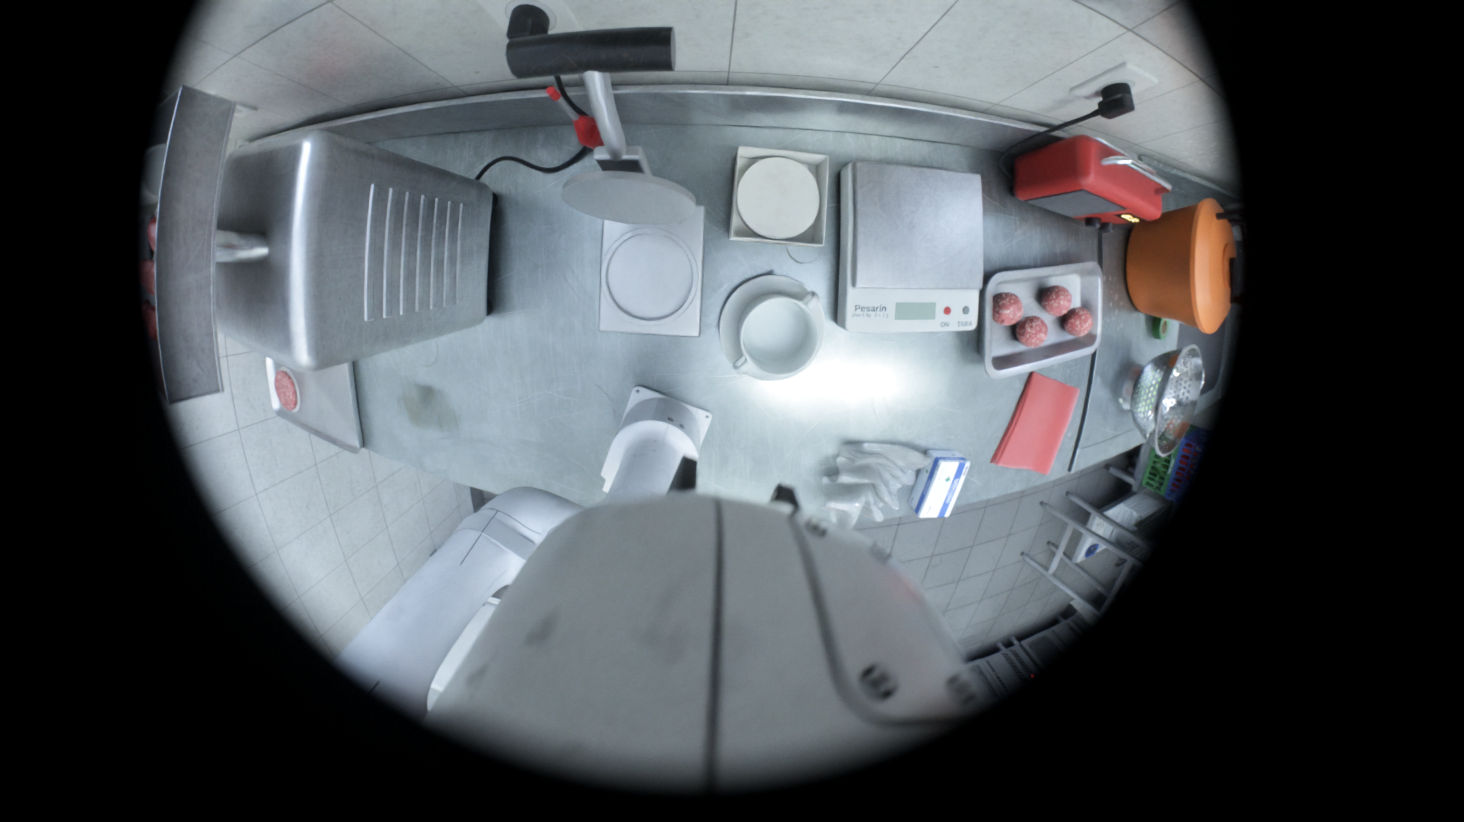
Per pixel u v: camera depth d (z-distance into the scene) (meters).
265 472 0.431
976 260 0.392
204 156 0.110
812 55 0.322
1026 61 0.253
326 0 0.185
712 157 0.467
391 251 0.273
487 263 0.445
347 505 0.649
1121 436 0.402
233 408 0.393
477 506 1.291
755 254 0.459
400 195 0.284
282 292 0.176
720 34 0.300
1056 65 0.242
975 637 1.160
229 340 0.413
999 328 0.434
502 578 0.164
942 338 0.440
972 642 1.158
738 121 0.451
